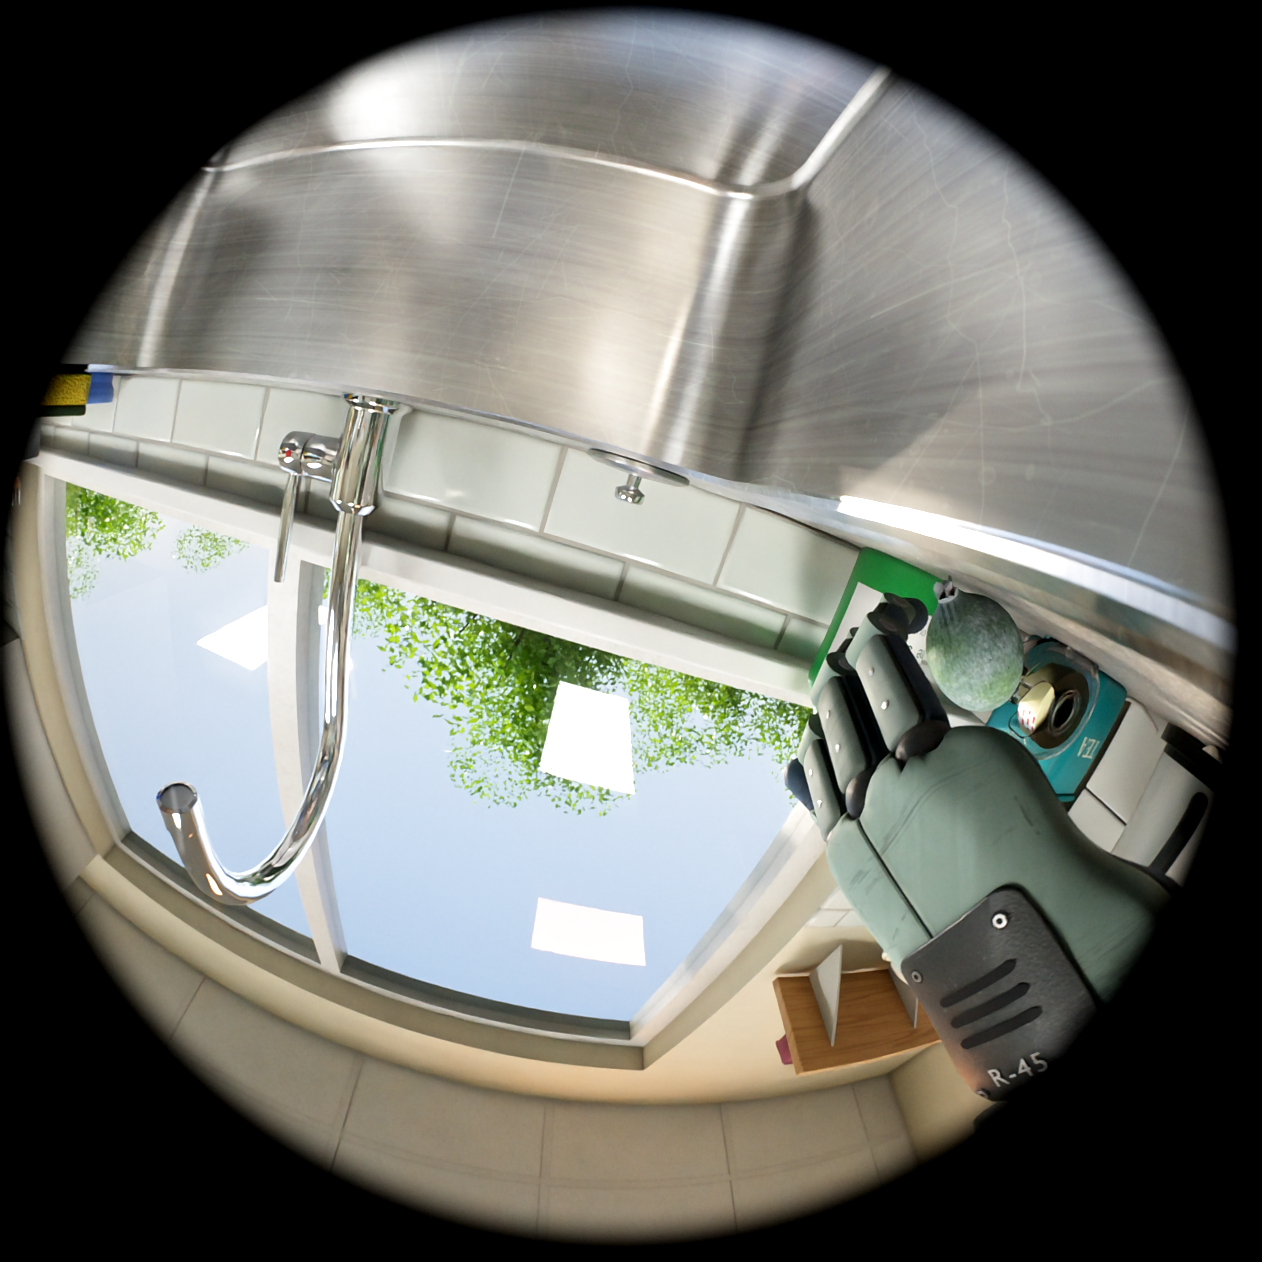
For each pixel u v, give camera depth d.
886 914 0.070
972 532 0.059
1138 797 0.361
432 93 0.110
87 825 0.571
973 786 0.059
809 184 0.140
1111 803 0.409
